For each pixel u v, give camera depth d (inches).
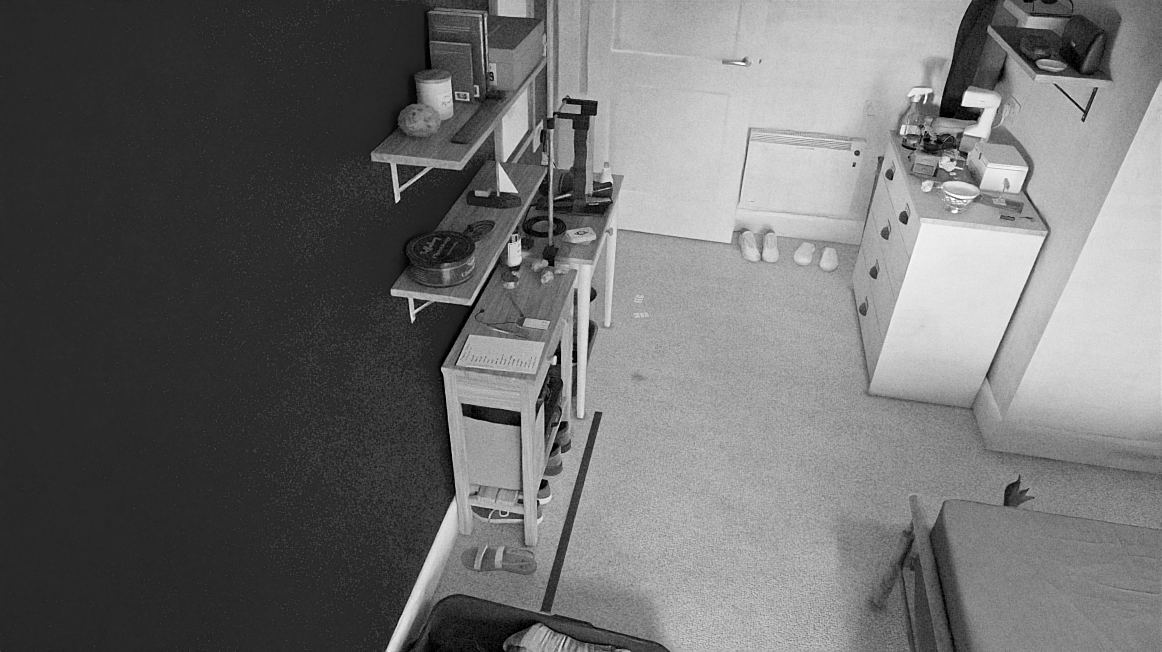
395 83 65.85
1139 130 88.41
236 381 48.39
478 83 72.17
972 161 121.89
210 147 42.82
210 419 46.20
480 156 92.53
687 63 148.72
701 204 165.15
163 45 38.13
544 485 107.95
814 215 169.68
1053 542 77.82
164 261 40.37
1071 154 104.44
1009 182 109.94
